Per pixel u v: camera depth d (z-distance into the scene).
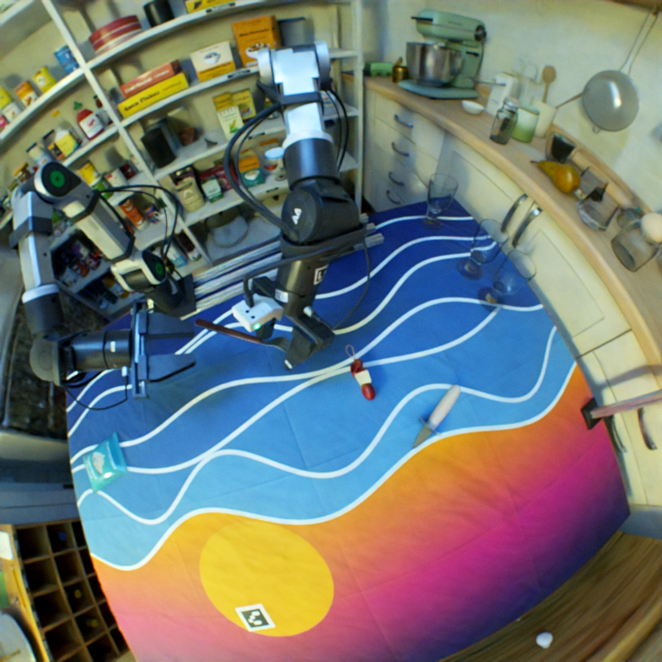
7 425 0.390
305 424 0.476
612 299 0.363
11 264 0.519
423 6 0.544
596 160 0.431
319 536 0.394
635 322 0.306
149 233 1.154
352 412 0.478
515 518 0.364
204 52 0.487
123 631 0.277
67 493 0.739
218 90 0.792
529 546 0.333
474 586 0.320
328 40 0.702
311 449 0.457
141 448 0.472
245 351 0.541
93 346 0.257
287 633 0.310
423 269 0.586
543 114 0.469
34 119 0.411
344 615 0.325
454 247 0.607
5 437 0.372
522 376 0.470
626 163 0.355
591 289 0.415
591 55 0.230
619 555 0.251
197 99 0.790
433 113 0.602
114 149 0.792
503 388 0.466
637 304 0.301
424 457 0.434
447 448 0.436
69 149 0.532
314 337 0.324
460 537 0.367
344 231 0.267
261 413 0.489
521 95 0.558
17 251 0.186
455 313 0.537
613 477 0.344
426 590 0.332
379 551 0.375
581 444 0.394
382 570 0.359
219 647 0.288
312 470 0.443
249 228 1.534
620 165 0.379
